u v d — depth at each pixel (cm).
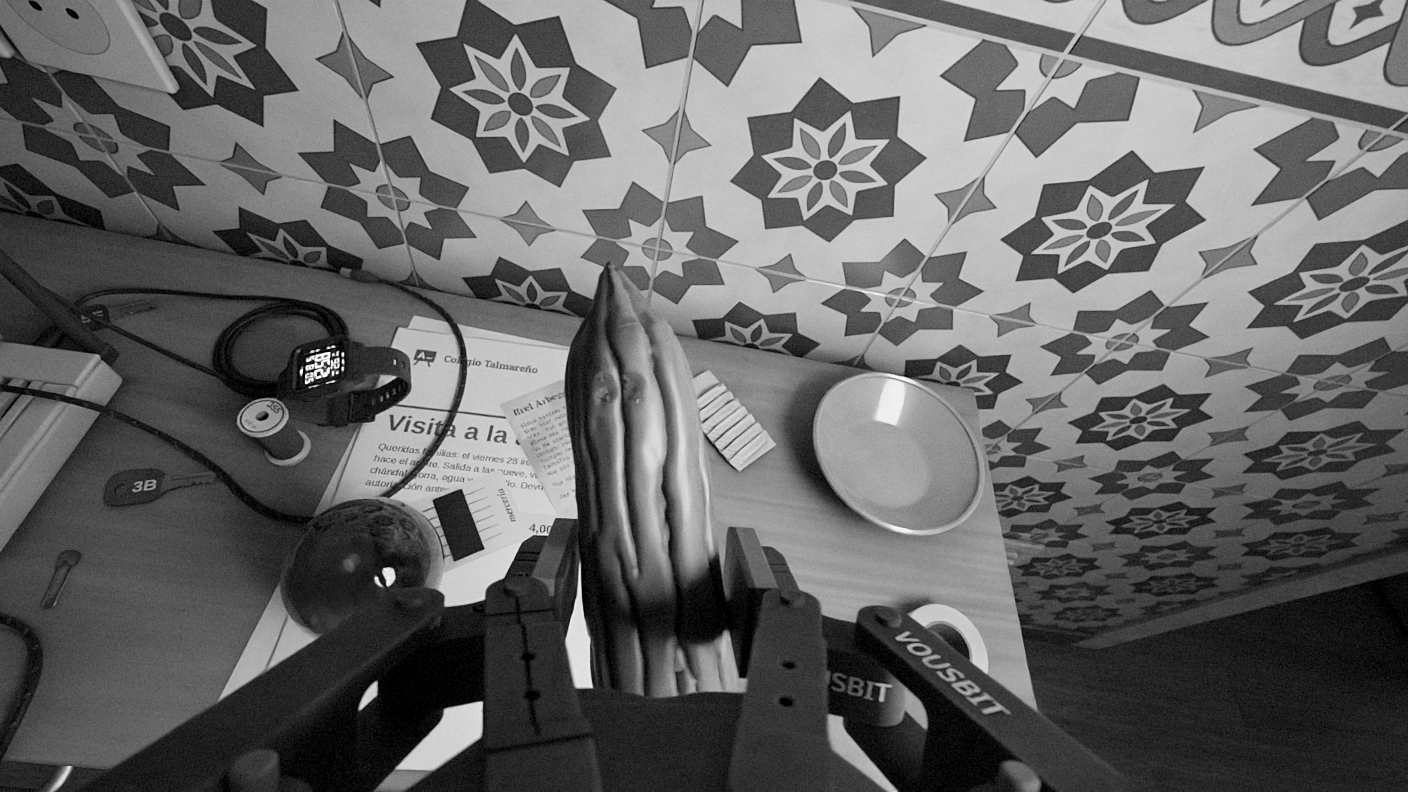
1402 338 49.3
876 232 44.8
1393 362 51.7
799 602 12.4
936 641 11.6
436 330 49.6
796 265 48.1
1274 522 77.6
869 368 58.3
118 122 42.3
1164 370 54.9
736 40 34.3
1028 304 49.5
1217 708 129.4
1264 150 37.3
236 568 37.7
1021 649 44.3
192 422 42.0
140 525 38.1
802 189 42.2
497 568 40.4
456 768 7.9
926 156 39.3
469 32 35.1
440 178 43.9
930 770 10.3
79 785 90.6
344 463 42.4
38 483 37.2
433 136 41.1
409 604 11.1
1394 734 133.9
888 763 11.3
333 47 36.6
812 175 41.2
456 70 37.1
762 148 39.8
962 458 49.5
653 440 13.5
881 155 39.5
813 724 8.4
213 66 38.3
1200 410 59.4
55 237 47.8
